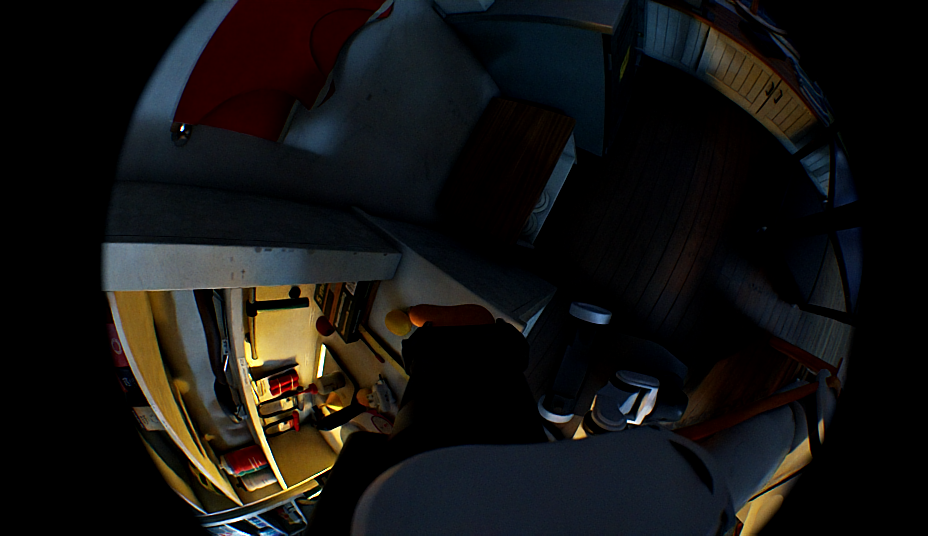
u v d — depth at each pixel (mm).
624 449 52
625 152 1019
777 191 567
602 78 492
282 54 189
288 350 631
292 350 648
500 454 55
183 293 240
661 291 959
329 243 383
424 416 91
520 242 971
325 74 290
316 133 438
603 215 1084
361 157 592
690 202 880
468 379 116
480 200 896
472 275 651
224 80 125
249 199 333
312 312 677
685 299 900
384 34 394
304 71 247
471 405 95
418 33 460
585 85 569
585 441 58
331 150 501
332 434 765
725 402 716
